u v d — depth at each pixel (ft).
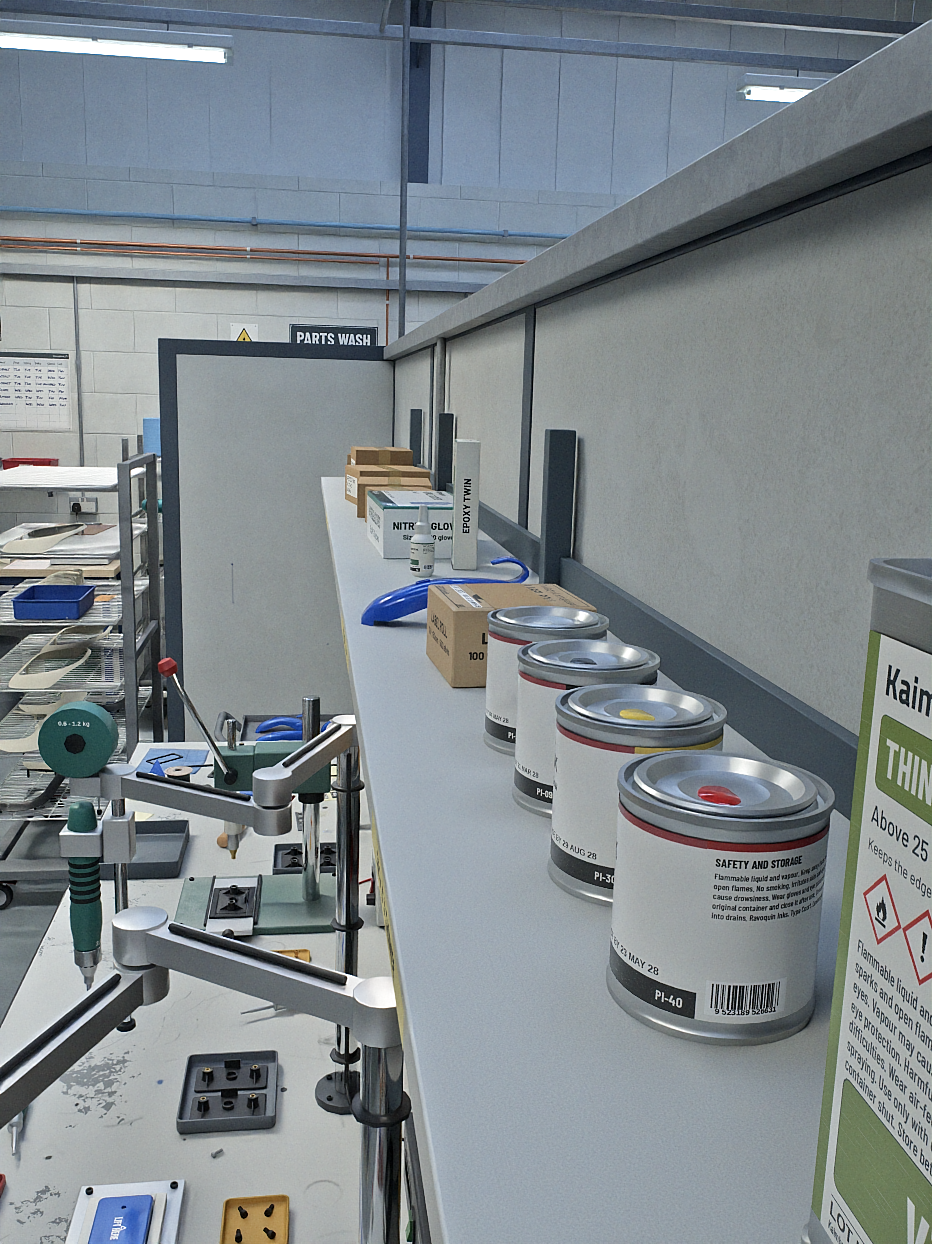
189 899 6.701
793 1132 1.087
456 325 6.485
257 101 20.129
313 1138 4.663
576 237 3.589
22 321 19.951
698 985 1.225
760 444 2.440
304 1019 5.547
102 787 4.215
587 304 3.950
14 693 19.914
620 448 3.533
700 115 21.252
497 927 1.491
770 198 2.215
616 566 3.579
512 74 20.639
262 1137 4.660
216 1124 4.670
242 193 20.035
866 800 0.825
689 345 2.894
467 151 20.798
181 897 6.725
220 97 20.032
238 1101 4.850
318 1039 5.379
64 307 20.001
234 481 12.826
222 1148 4.585
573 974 1.374
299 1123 4.756
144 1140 4.620
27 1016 5.504
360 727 2.398
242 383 12.623
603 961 1.408
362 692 2.650
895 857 0.784
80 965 4.356
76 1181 4.371
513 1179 1.010
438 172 20.800
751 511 2.490
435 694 2.650
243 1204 4.243
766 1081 1.168
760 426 2.440
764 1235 0.951
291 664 13.343
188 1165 4.479
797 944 1.233
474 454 4.481
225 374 12.578
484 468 6.251
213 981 2.694
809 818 1.200
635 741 1.509
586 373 3.964
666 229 2.689
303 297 20.533
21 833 14.107
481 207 20.653
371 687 2.697
